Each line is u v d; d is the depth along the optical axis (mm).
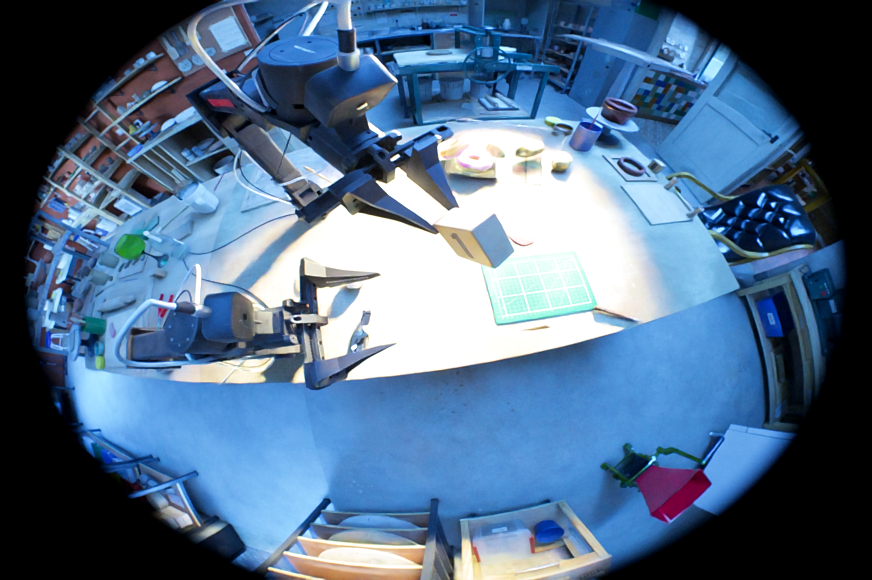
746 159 881
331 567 303
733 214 917
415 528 591
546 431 963
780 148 572
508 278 502
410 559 415
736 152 946
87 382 1022
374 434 1005
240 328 154
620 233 539
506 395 1060
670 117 2045
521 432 973
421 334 467
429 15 1750
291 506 782
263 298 517
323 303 505
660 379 1001
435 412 1045
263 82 108
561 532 541
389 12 1629
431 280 514
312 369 183
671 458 765
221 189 719
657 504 374
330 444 981
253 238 597
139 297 547
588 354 1111
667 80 1428
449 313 482
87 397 940
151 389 1074
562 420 979
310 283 247
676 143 1508
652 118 2131
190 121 992
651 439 854
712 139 1109
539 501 779
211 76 921
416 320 480
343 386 1116
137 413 969
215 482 803
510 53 1281
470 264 524
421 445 974
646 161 667
